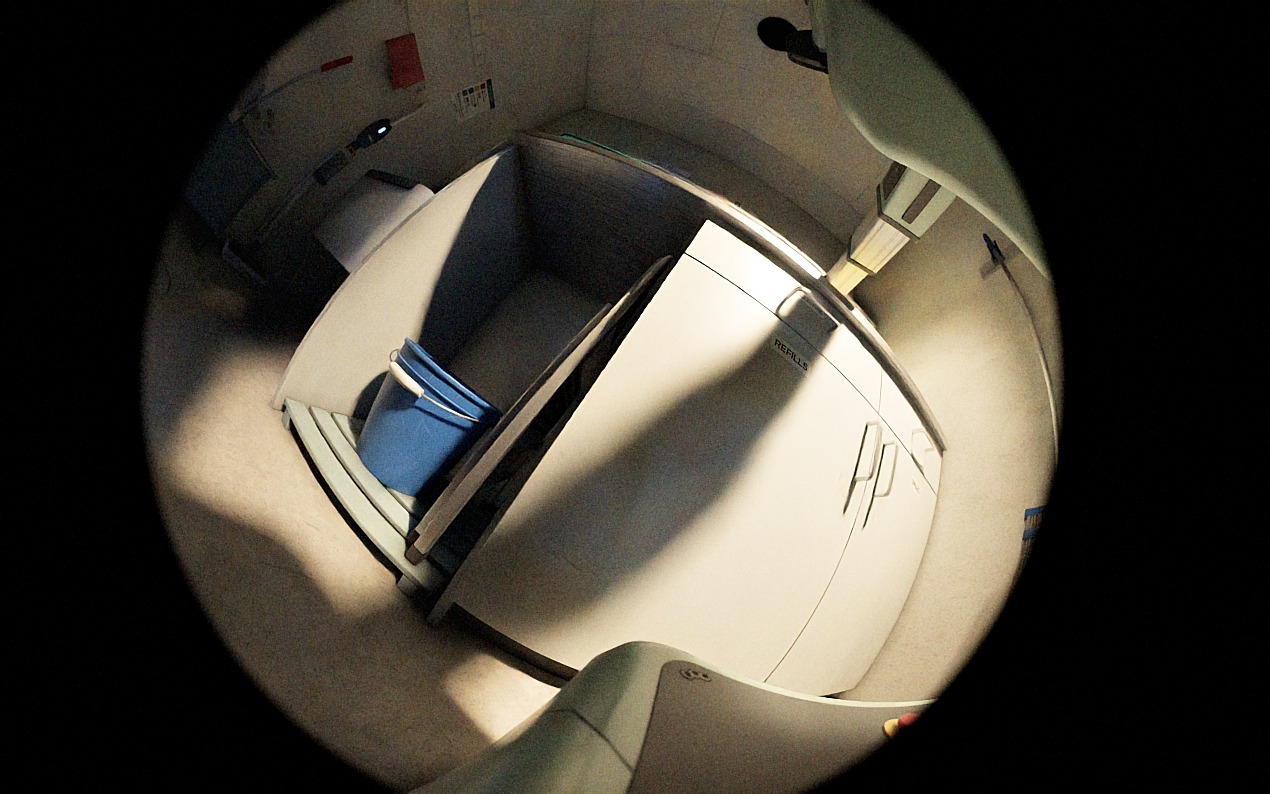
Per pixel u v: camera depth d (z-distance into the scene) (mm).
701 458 293
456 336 780
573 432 290
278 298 550
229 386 152
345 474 304
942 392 412
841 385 346
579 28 773
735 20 437
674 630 227
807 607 234
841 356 364
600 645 216
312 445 274
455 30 384
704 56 795
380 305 447
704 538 265
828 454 308
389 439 391
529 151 492
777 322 364
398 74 394
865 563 254
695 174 1311
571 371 365
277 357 364
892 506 288
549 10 529
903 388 372
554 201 618
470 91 793
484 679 169
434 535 280
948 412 364
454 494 301
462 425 463
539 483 270
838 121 683
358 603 154
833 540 268
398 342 557
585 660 207
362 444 390
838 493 291
